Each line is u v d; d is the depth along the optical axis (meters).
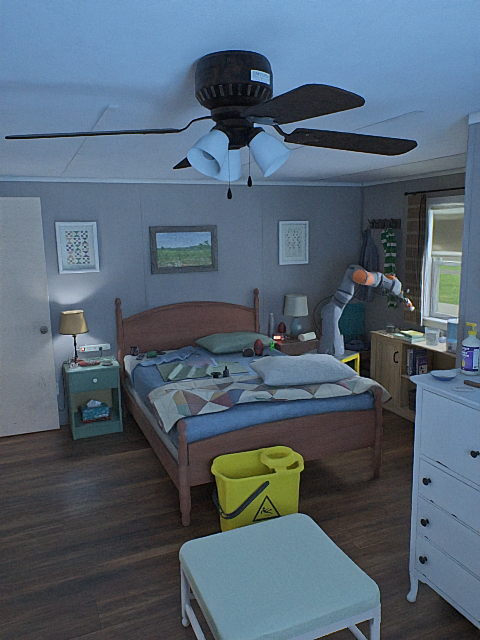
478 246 2.251
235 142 1.470
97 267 4.550
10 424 4.397
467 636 2.168
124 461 3.892
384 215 5.241
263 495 2.757
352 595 1.872
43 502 3.322
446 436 2.077
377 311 5.480
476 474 1.950
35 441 4.302
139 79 1.617
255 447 3.134
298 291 5.413
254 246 5.137
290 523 2.329
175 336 4.890
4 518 3.145
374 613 1.897
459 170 4.292
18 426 4.422
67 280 4.490
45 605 2.401
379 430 3.474
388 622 2.254
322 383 3.490
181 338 4.916
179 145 2.881
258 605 1.825
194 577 1.999
